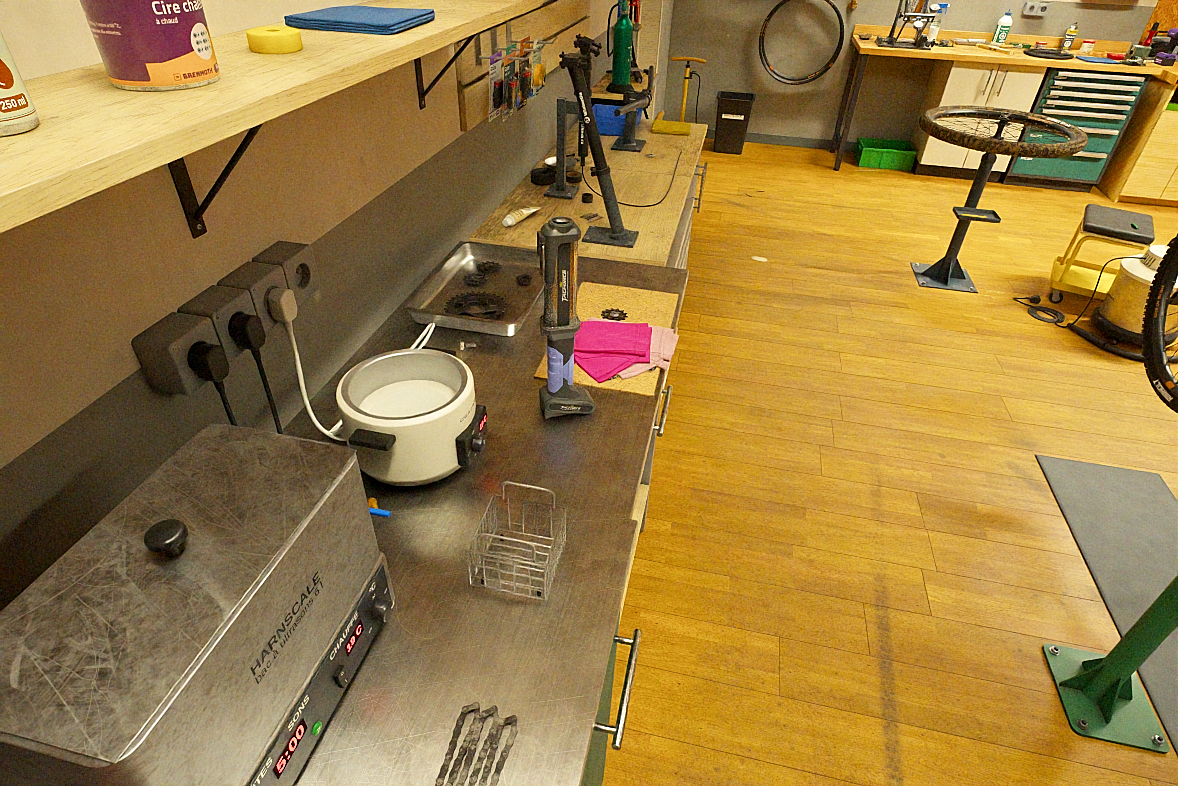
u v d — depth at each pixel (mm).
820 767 1574
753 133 5673
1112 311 3135
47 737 445
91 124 521
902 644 1844
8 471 673
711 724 1648
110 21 572
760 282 3596
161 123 529
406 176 1398
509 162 2025
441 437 957
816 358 3005
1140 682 1774
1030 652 1837
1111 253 4052
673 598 1944
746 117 5236
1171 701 1728
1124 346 3172
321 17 902
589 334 1330
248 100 594
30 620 515
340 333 1243
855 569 2049
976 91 4690
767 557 2077
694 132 2680
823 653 1815
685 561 2054
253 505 618
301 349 1130
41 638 503
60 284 696
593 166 2300
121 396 791
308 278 1036
